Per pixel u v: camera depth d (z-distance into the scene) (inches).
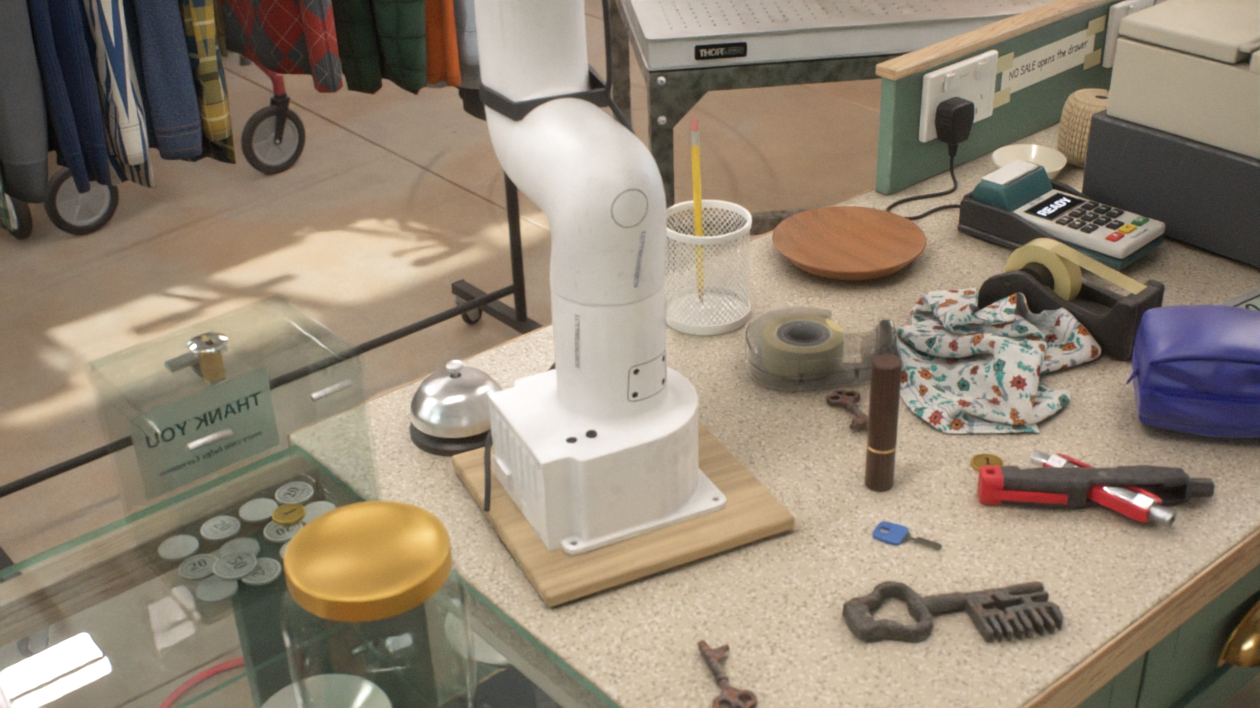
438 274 139.06
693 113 172.53
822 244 58.54
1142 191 57.93
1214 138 55.09
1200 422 45.31
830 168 157.17
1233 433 45.46
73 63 81.29
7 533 106.08
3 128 80.68
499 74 40.81
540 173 39.06
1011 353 47.28
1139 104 57.03
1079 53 67.78
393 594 32.19
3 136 80.95
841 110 171.60
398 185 157.54
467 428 46.44
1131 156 57.76
